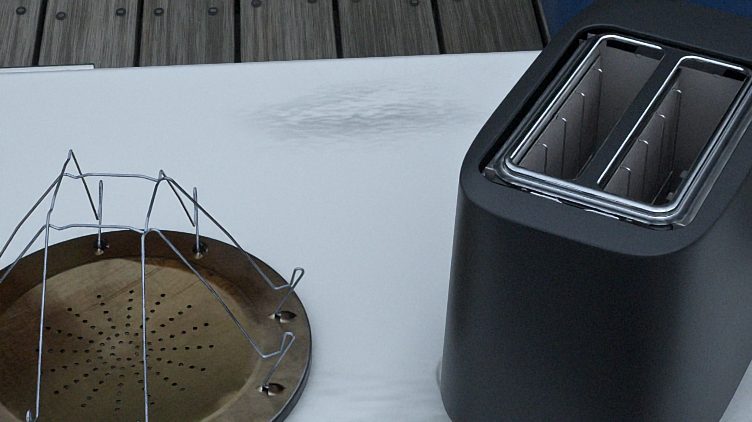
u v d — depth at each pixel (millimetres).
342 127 1291
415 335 1115
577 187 928
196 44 2483
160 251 1165
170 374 1079
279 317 1129
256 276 1145
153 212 1214
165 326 1113
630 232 900
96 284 1142
